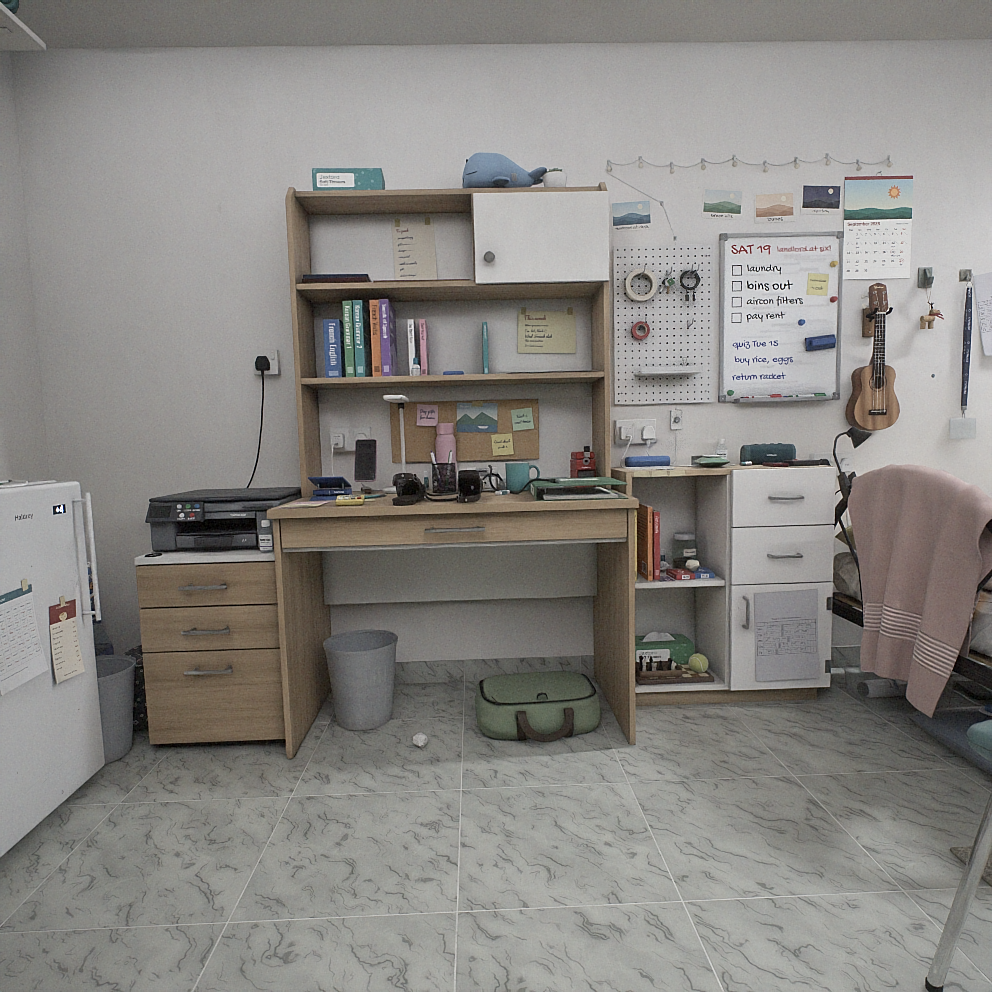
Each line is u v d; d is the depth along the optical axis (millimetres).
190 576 1897
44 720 1557
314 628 2178
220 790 1737
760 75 2293
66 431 2339
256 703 1940
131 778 1813
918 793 1635
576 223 2070
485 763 1844
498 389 2356
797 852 1419
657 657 2320
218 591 1904
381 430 2373
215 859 1448
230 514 1966
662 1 2057
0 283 2134
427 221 2290
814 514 2107
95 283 2293
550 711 1971
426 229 2293
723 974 1105
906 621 1815
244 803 1671
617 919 1237
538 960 1145
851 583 2170
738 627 2137
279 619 1844
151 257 2290
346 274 2120
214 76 2239
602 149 2301
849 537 2247
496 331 2336
